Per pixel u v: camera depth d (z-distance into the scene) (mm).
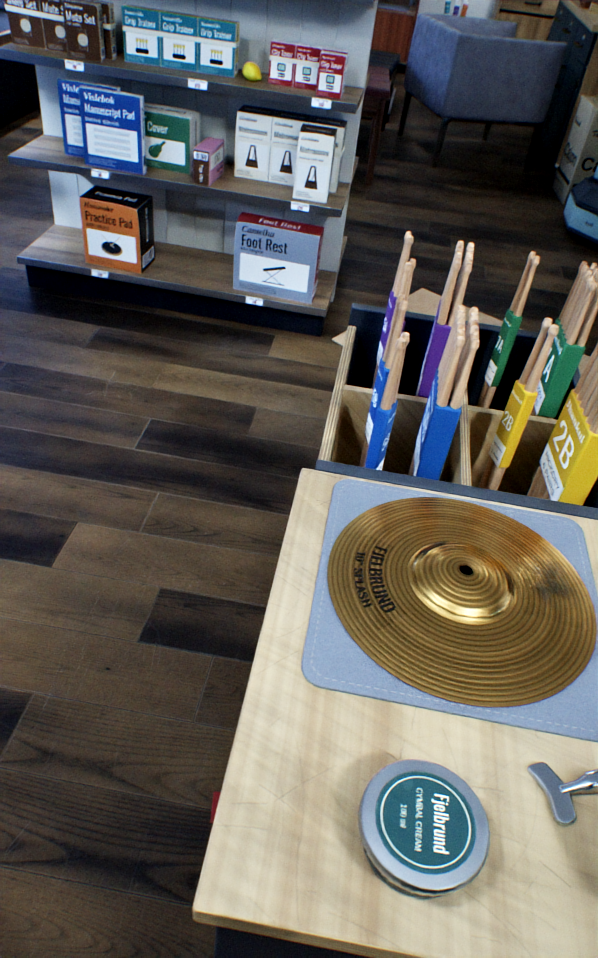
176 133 2343
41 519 1770
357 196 3834
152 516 1820
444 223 3667
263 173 2444
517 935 453
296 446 2112
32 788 1270
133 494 1874
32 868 1171
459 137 4993
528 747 555
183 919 1140
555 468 883
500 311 2958
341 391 966
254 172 2446
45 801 1256
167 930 1126
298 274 2480
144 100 2467
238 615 1609
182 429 2112
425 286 3066
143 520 1805
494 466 933
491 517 742
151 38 2211
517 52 4012
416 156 4522
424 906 460
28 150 2437
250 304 2588
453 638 609
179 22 2172
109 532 1761
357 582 650
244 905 449
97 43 2181
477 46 3942
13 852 1187
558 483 867
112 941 1106
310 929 443
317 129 2266
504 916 461
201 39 2194
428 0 6483
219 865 465
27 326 2453
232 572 1705
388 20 6192
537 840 501
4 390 2159
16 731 1347
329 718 554
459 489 786
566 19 4751
